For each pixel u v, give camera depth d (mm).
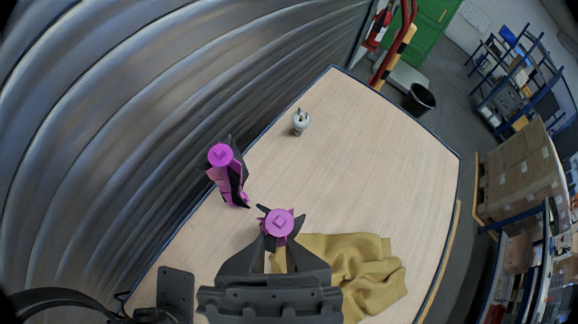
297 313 82
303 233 327
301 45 515
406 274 311
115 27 111
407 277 308
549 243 348
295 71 603
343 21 654
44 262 87
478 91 2580
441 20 1471
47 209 105
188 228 302
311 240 319
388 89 1845
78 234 168
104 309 65
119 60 141
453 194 409
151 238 396
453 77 2465
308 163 389
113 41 119
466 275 1067
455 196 406
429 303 964
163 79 220
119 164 220
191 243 292
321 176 380
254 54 372
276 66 480
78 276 169
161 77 217
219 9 217
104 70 130
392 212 366
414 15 602
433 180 417
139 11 123
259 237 159
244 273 98
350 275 284
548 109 904
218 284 93
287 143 402
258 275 97
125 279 339
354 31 877
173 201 418
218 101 369
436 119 1797
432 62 2491
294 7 359
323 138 420
